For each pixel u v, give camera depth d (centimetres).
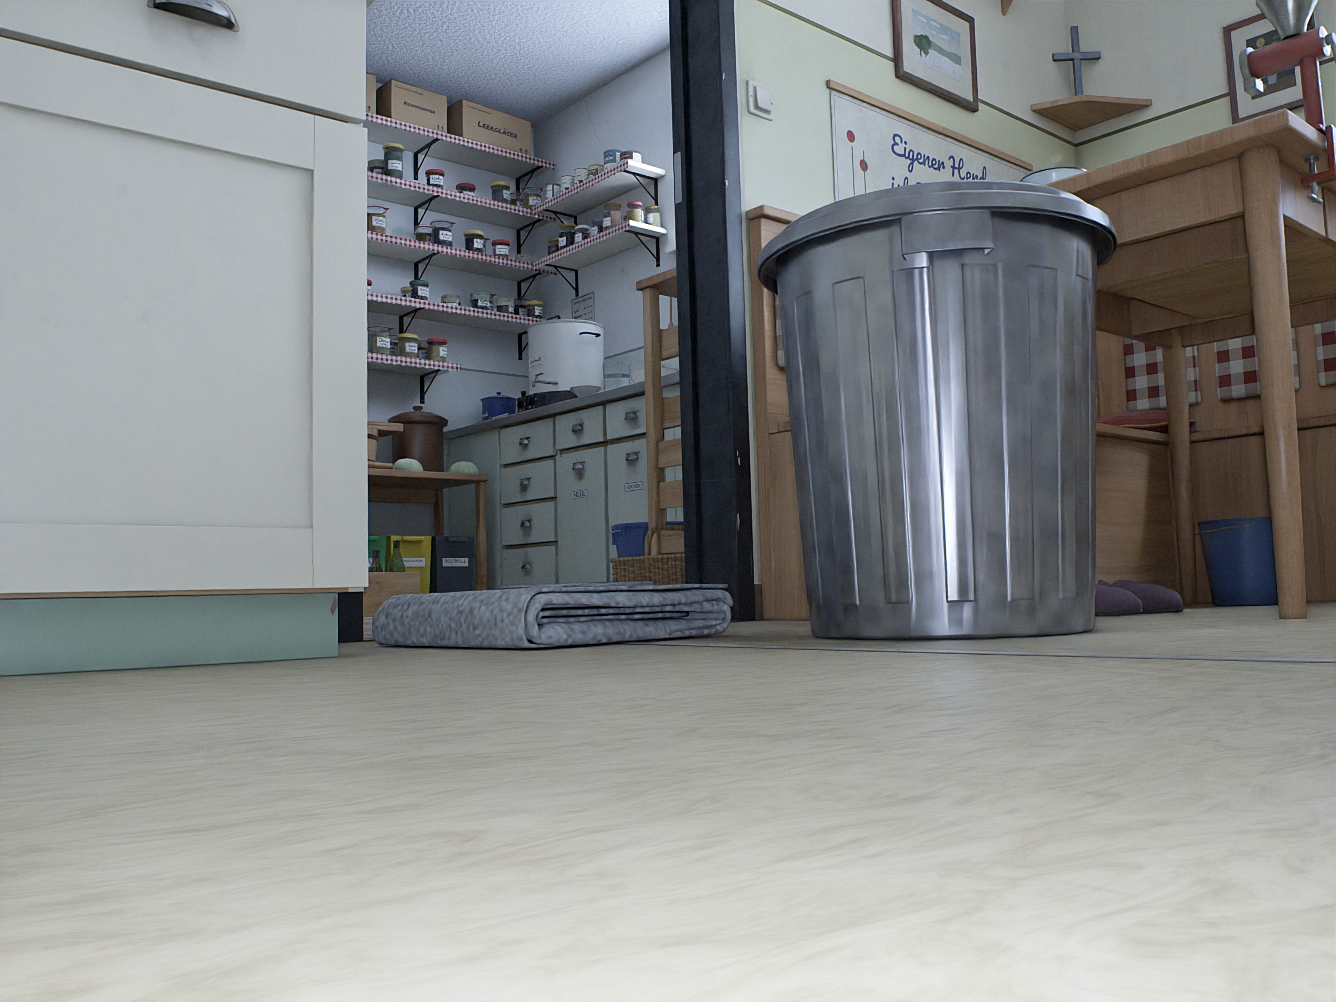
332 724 63.0
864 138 280.9
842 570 144.9
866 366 141.5
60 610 116.2
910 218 136.2
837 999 18.9
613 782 41.6
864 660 104.8
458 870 28.7
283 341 130.2
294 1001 19.4
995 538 136.5
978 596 136.4
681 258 256.6
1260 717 53.9
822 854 29.4
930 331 137.8
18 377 111.6
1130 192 186.7
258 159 129.5
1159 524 277.7
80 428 115.1
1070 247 141.7
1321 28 171.3
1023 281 137.8
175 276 122.6
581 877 27.7
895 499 139.2
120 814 37.1
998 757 44.6
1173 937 21.5
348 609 181.6
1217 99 317.9
